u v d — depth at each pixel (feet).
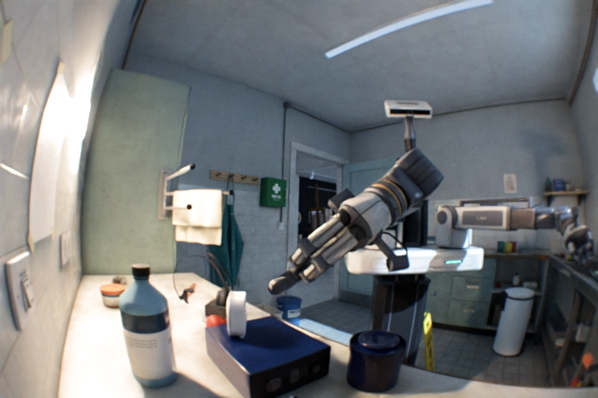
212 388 1.100
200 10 4.273
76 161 2.022
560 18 1.887
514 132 6.450
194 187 6.985
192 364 1.324
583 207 4.235
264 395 1.033
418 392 1.010
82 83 1.417
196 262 6.940
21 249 0.604
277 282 0.905
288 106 9.323
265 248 8.710
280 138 9.305
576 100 3.605
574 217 1.054
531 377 2.884
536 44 3.233
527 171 6.124
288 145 9.576
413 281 3.436
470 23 3.730
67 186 1.679
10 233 0.497
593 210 3.496
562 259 3.606
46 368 0.575
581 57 2.275
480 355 4.801
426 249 2.885
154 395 0.909
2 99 0.306
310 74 7.465
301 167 14.935
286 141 9.510
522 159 6.267
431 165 1.035
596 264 2.464
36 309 0.683
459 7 3.237
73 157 1.808
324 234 0.869
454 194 8.436
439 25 4.196
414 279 3.442
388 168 10.246
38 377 0.445
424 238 3.473
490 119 7.187
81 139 2.111
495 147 7.111
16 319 0.417
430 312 7.434
